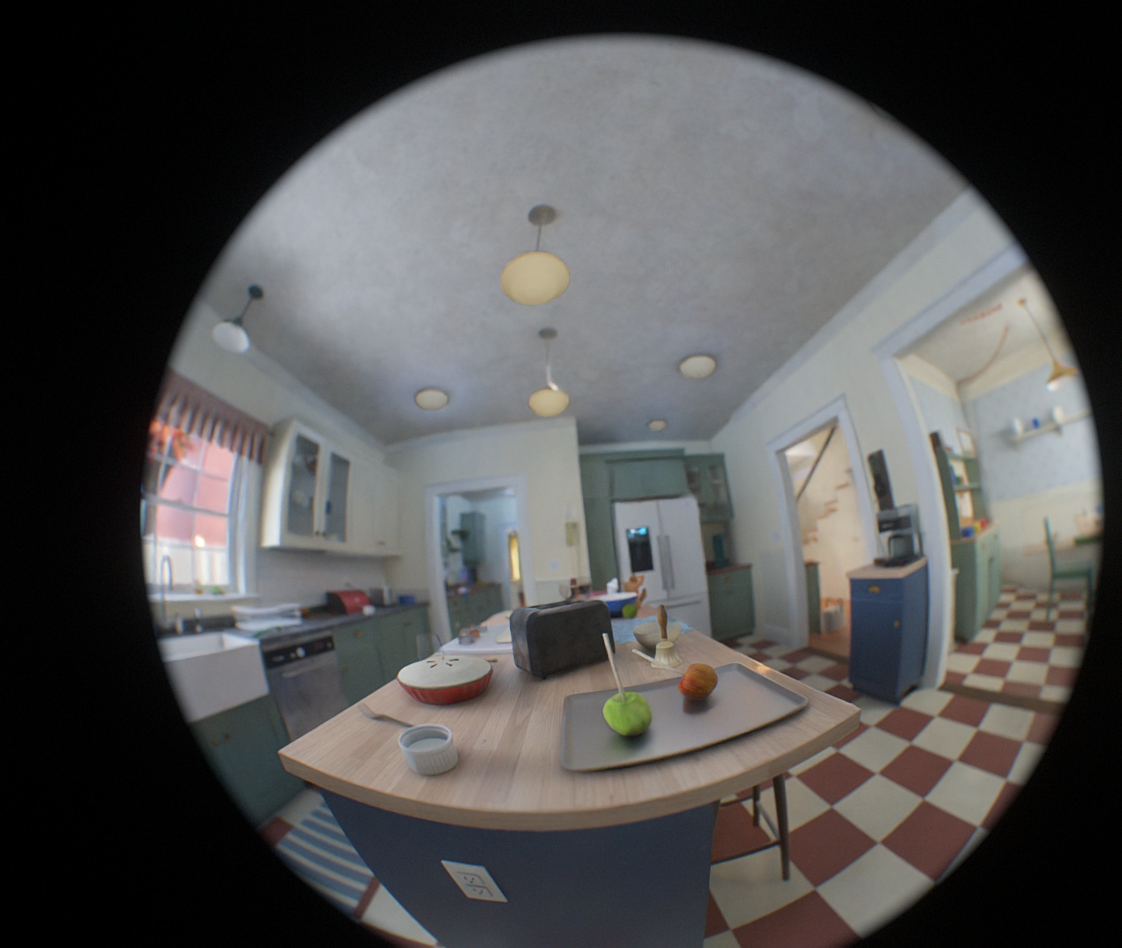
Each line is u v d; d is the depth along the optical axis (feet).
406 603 8.197
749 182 2.309
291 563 4.322
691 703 1.609
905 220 1.854
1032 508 3.896
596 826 0.766
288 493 3.742
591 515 11.138
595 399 9.484
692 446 14.250
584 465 11.330
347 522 6.033
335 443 5.449
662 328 6.270
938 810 0.990
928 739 2.254
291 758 0.523
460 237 2.908
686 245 3.809
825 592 14.472
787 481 9.309
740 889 1.355
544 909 0.599
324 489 5.061
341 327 3.529
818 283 4.286
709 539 13.722
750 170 2.080
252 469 3.047
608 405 10.011
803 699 1.234
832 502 13.565
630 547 10.902
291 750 0.572
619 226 3.366
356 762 0.750
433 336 5.032
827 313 5.195
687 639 3.058
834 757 3.142
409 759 0.848
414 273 3.244
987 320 2.904
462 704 1.698
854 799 2.055
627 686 1.903
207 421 1.533
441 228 2.594
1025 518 4.264
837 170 1.574
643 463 11.947
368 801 0.598
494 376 7.215
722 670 1.992
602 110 1.265
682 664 2.339
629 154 2.000
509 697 1.887
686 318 5.921
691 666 1.698
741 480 11.970
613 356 7.267
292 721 2.117
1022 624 2.724
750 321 5.932
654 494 11.835
